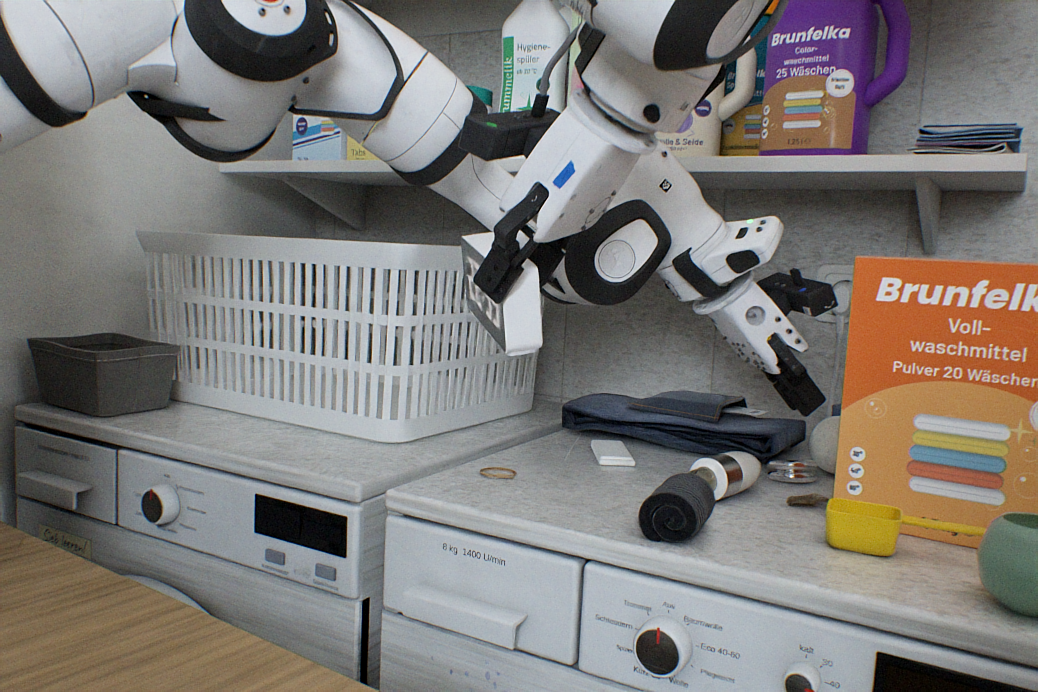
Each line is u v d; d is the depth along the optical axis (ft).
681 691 2.335
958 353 2.489
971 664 1.976
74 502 3.506
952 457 2.516
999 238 3.622
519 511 2.644
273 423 3.712
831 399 3.926
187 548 3.338
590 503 2.764
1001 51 3.568
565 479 3.038
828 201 3.949
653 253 2.832
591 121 2.052
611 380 4.556
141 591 2.381
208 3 2.169
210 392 3.960
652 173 2.851
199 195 4.717
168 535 3.354
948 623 2.000
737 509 2.778
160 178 4.496
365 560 2.927
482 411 3.898
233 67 2.245
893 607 2.060
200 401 4.006
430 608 2.633
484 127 2.121
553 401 4.584
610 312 4.530
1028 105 3.535
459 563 2.671
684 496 2.399
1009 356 2.420
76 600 2.304
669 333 4.377
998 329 2.430
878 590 2.145
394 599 2.812
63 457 3.658
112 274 4.314
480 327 3.782
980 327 2.454
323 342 5.541
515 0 4.669
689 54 1.655
